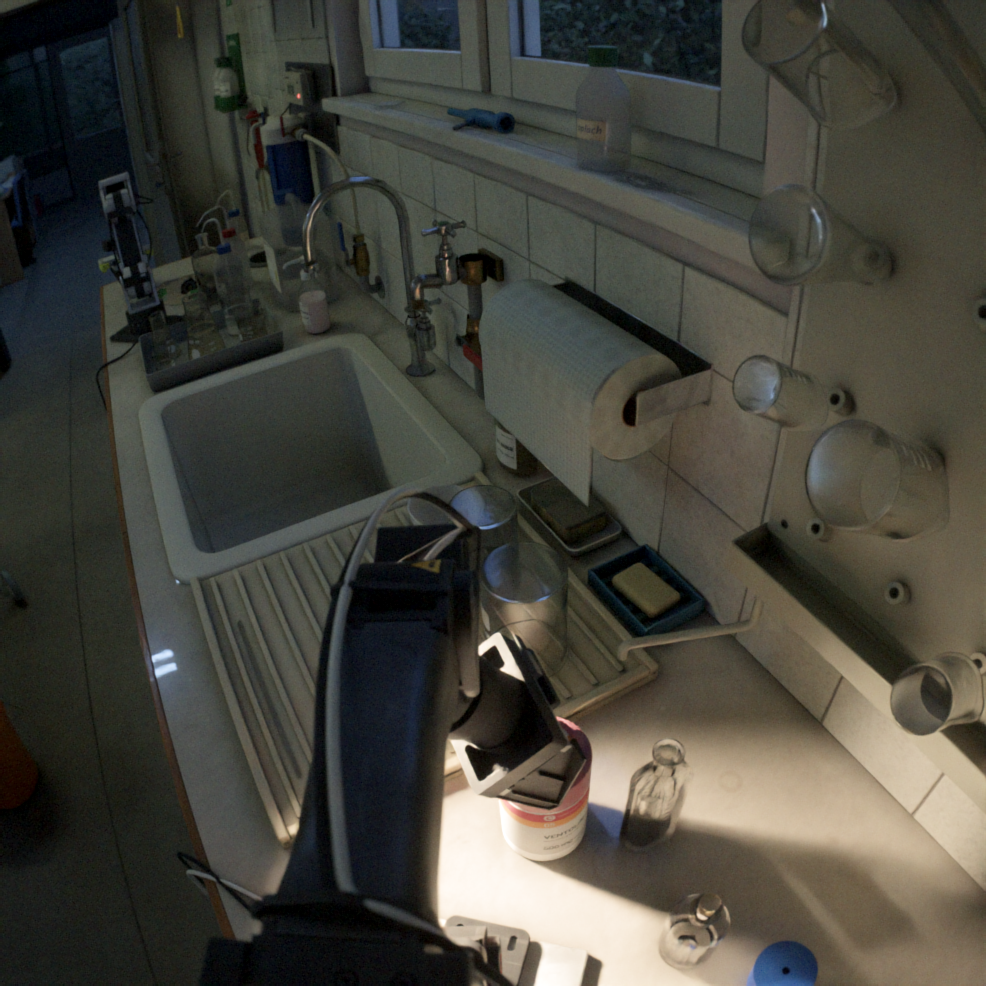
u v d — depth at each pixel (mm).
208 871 628
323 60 1443
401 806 259
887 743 645
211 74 2927
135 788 1613
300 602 914
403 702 309
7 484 2690
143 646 871
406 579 382
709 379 729
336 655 307
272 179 1693
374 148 1347
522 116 986
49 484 2668
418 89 1248
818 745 718
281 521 1527
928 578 533
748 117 611
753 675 802
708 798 685
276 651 850
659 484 888
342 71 1410
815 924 561
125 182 1542
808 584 682
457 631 379
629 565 953
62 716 1779
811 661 726
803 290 580
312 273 1173
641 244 757
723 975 535
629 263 784
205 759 740
